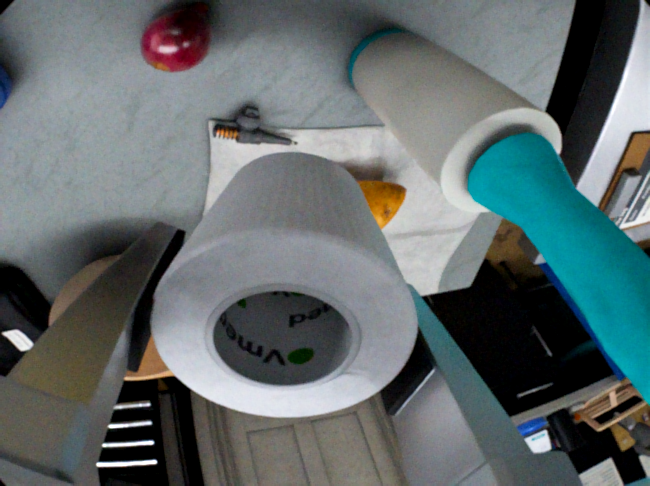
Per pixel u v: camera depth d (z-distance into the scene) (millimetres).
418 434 68
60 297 237
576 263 105
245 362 73
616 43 234
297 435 1987
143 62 190
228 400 73
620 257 96
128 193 251
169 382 1749
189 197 267
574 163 325
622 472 1588
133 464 1257
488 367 1543
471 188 144
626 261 94
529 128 137
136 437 1365
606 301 94
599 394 1495
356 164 280
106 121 209
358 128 257
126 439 1353
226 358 70
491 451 53
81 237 267
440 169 145
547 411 1330
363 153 274
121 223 268
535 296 2489
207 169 254
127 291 60
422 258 383
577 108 303
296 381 72
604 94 268
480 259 411
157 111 215
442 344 79
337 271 61
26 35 153
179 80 204
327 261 60
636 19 203
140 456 1308
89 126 208
